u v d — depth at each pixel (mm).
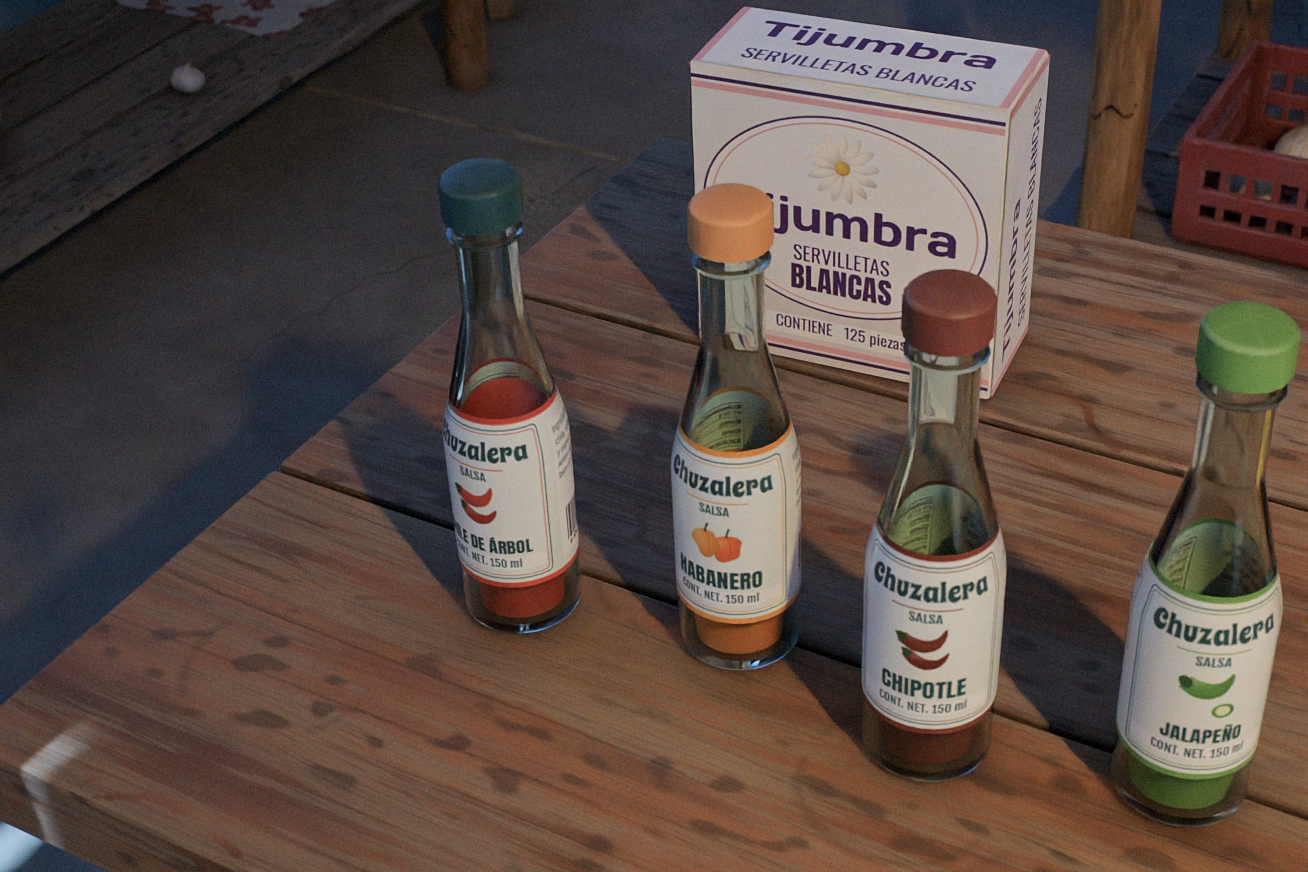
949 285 586
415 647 746
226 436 2569
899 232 832
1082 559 772
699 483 678
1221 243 2309
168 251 2972
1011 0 3593
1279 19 3478
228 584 781
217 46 2995
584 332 922
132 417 2614
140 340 2770
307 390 2649
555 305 948
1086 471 818
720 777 684
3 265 2504
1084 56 3389
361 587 776
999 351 856
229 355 2728
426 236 2976
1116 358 884
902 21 3538
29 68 2959
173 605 772
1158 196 2436
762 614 708
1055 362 884
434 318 2785
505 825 670
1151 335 898
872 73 811
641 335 918
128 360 2729
